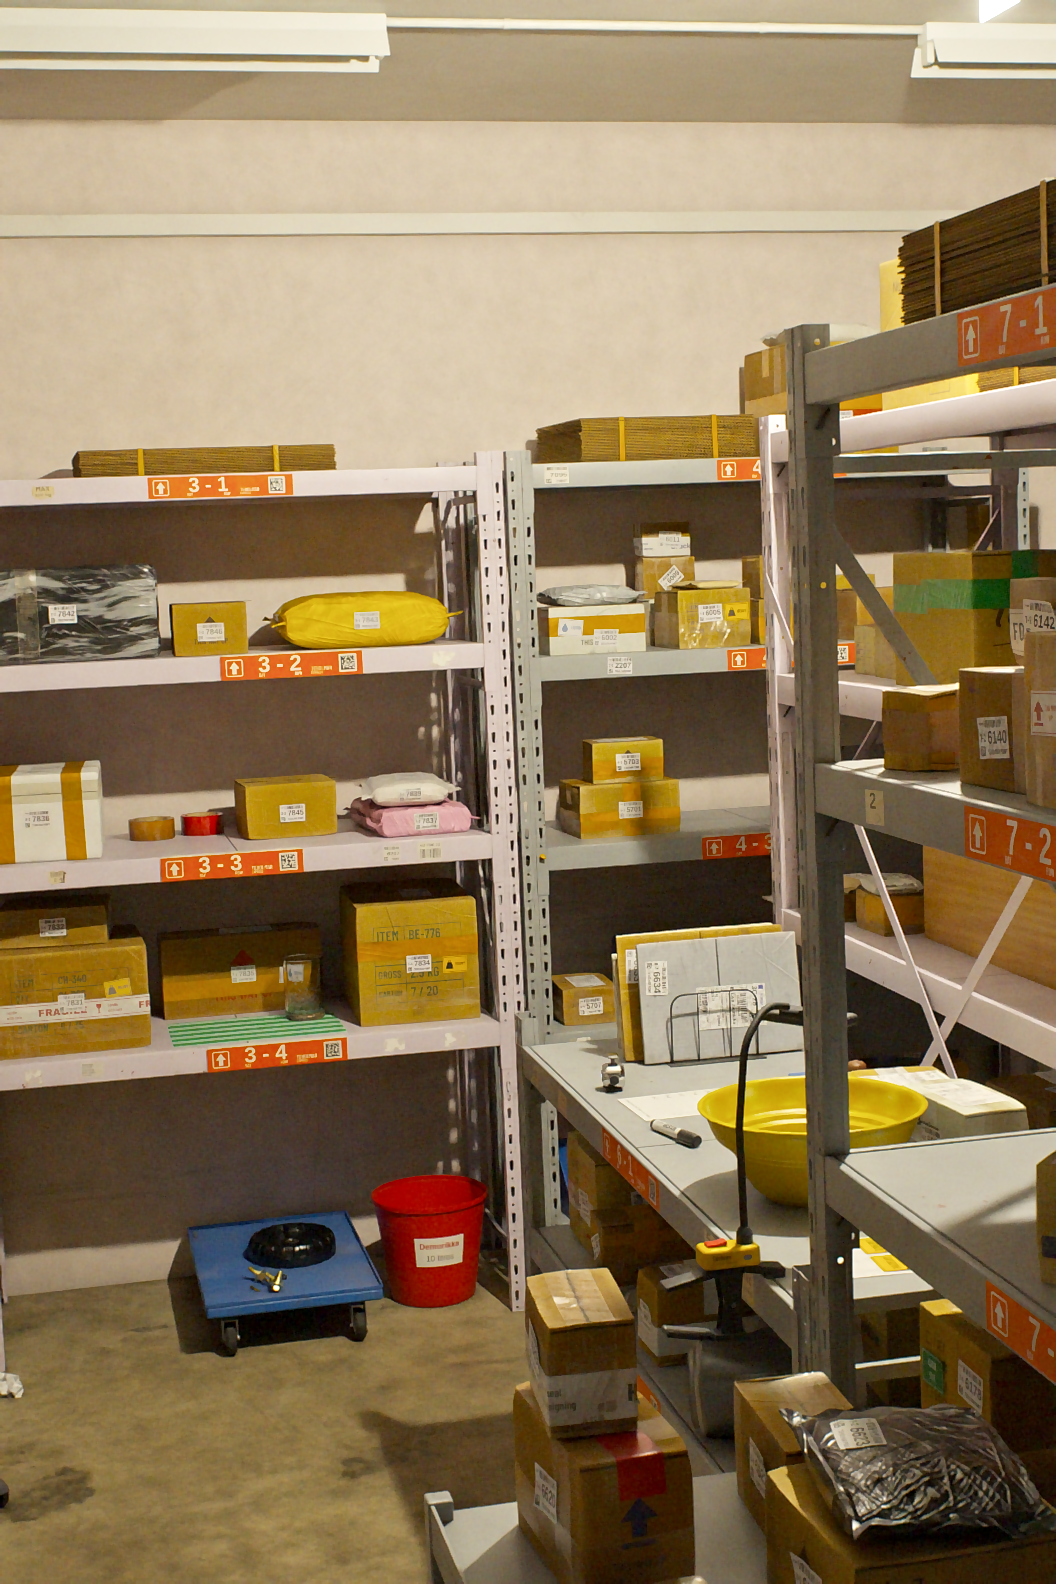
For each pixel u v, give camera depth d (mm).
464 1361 4920
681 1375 3336
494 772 5090
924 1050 4306
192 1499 4250
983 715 2109
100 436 5334
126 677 4878
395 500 5513
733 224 5600
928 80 5194
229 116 5285
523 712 5092
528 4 4321
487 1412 4623
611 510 5642
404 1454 4423
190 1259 5584
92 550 5356
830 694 2419
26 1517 4200
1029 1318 1963
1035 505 5907
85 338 5303
